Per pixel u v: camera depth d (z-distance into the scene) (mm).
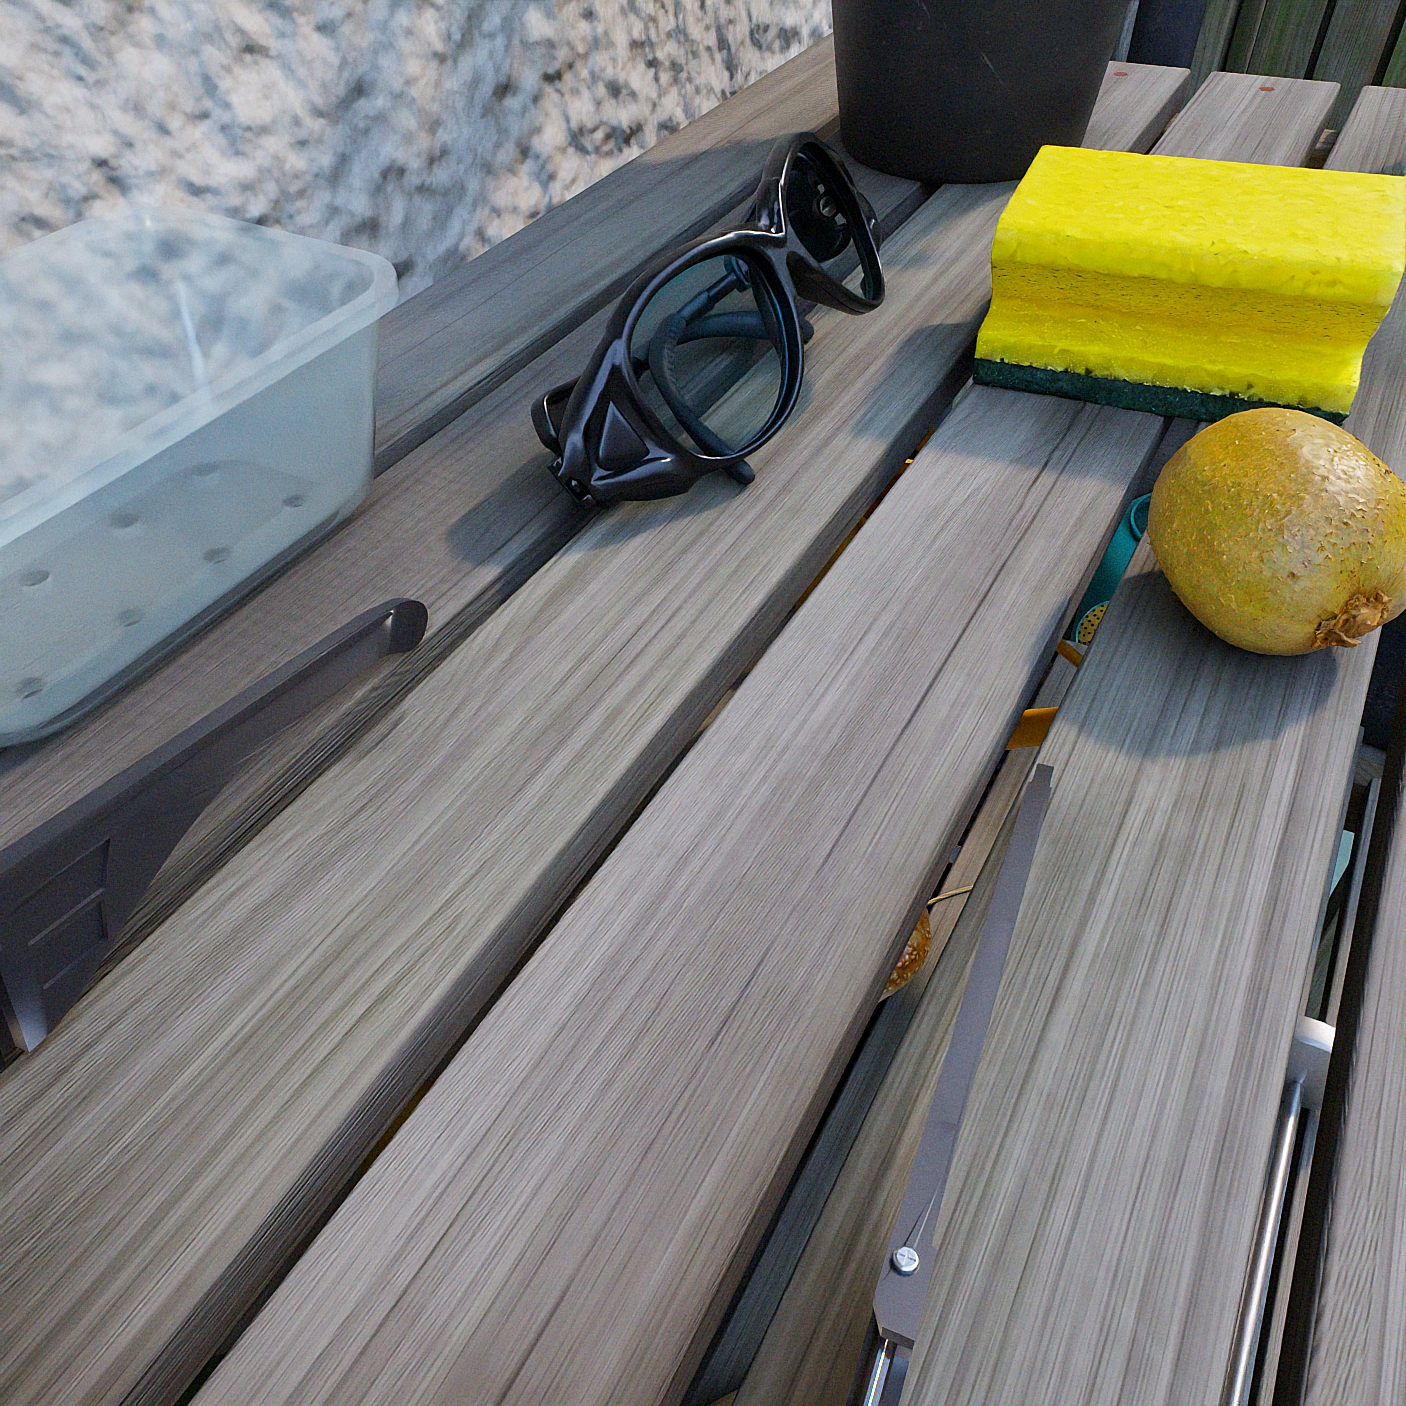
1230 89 523
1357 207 312
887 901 209
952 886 632
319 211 403
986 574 278
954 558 283
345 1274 166
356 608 275
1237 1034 189
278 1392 155
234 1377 157
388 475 316
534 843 221
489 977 211
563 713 247
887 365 353
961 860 645
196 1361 169
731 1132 179
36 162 316
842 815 224
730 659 267
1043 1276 163
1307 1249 173
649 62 546
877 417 332
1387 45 1342
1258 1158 174
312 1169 179
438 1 421
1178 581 248
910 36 422
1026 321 335
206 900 214
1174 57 1254
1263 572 229
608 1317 160
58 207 324
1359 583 228
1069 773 231
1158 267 304
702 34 578
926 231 425
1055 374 332
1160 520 250
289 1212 178
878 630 264
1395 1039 188
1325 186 323
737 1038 190
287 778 241
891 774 232
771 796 228
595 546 290
